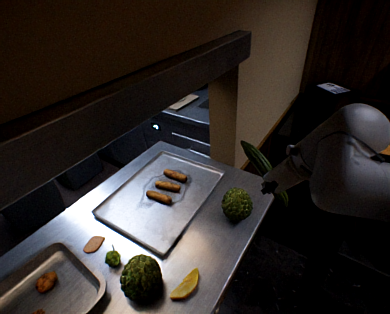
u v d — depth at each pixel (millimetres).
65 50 306
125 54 384
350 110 304
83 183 2396
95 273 612
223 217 780
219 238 717
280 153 1392
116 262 648
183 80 467
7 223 2069
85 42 324
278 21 930
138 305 580
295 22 1127
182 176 915
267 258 1655
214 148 1005
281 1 894
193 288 590
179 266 654
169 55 470
